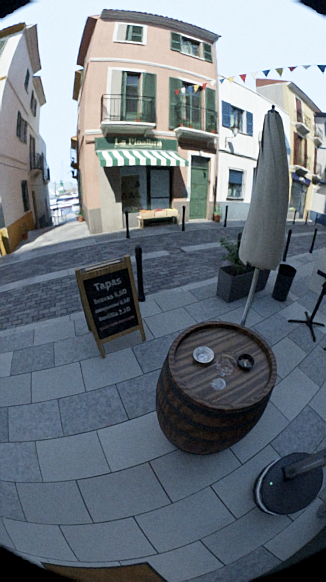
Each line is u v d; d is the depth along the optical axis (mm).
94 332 1828
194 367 842
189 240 5418
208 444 731
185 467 992
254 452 1028
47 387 1523
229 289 2709
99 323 1851
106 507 644
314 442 931
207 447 753
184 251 4666
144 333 2164
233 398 687
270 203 1231
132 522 554
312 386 1462
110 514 593
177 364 859
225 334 1026
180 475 933
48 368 1728
